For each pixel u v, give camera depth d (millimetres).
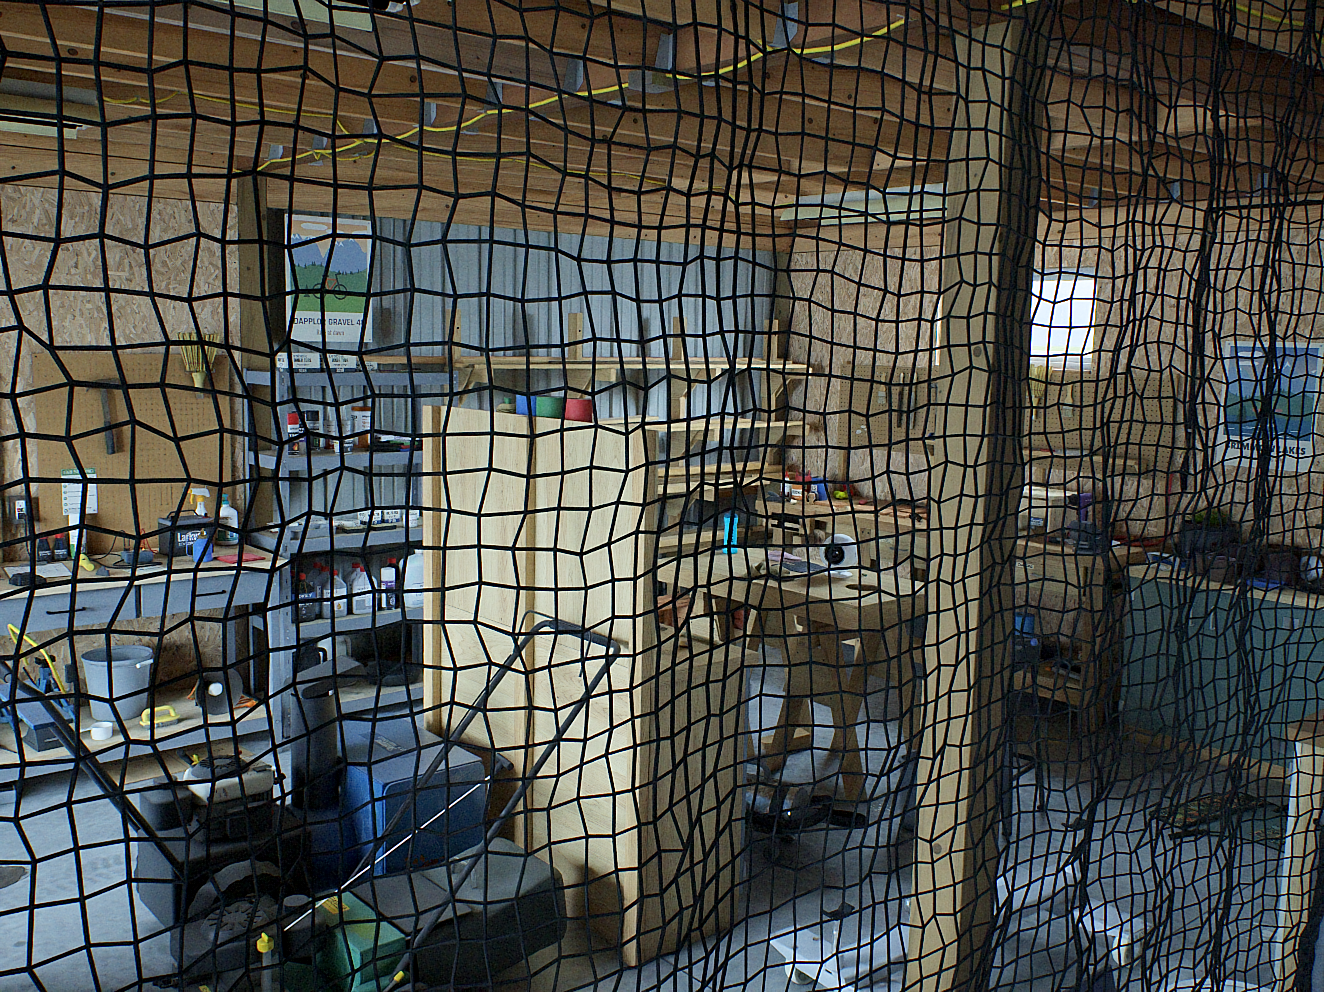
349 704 5803
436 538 4402
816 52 3046
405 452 5845
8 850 4365
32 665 5251
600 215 6960
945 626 2743
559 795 3955
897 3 862
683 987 3550
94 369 5256
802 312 7975
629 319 7369
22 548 5172
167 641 5620
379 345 6307
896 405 7388
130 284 5335
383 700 5921
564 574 3846
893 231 7371
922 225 935
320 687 3819
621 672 3658
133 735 5016
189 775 3638
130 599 4915
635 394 7461
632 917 3638
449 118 4175
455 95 659
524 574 3950
